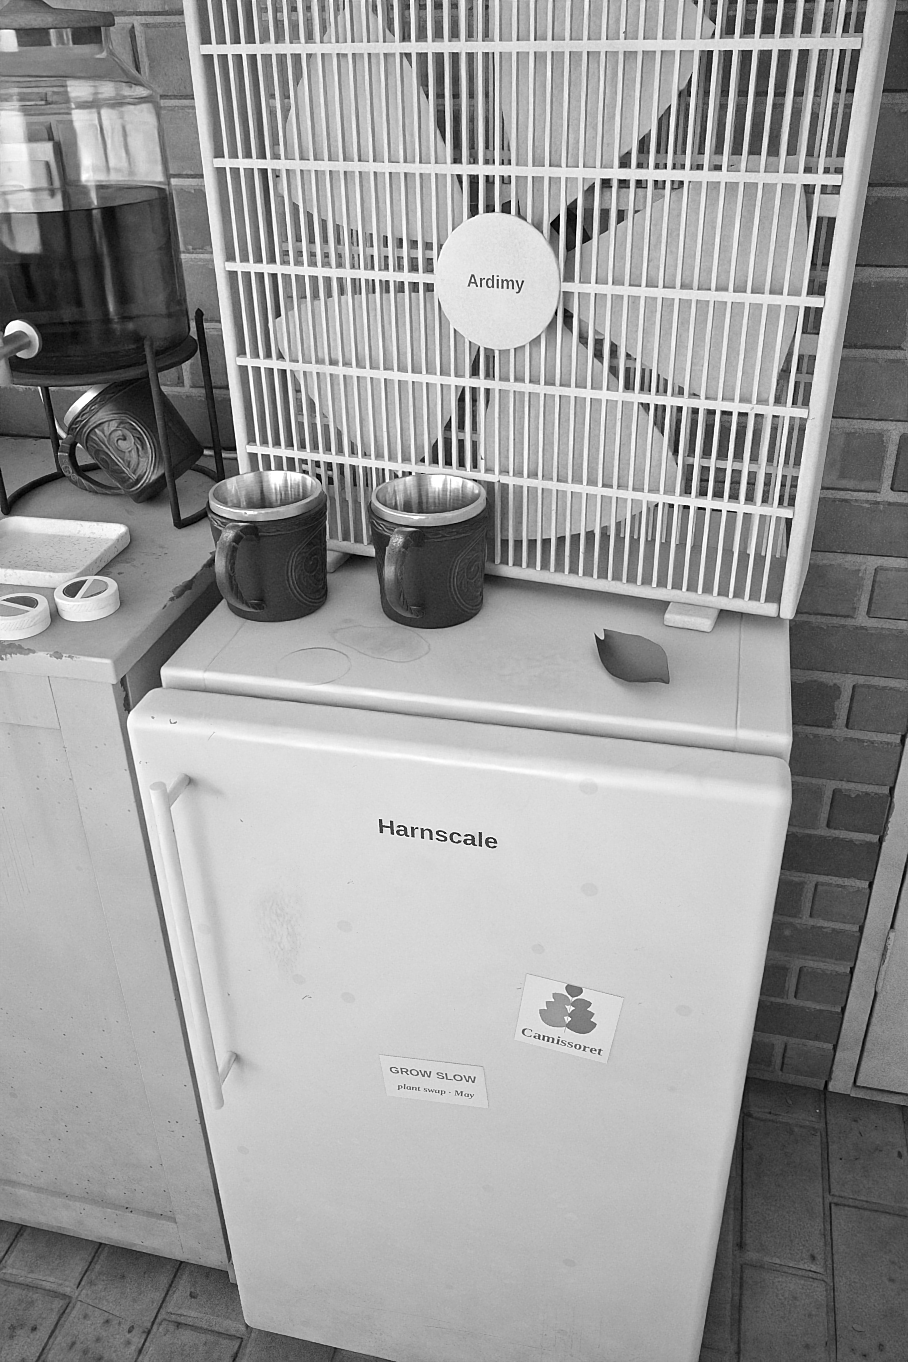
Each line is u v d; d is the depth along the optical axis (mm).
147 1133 1196
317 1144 1043
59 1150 1252
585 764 772
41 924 1064
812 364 1076
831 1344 1260
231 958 942
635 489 906
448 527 881
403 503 955
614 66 788
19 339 940
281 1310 1205
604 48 757
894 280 1024
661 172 781
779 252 818
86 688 893
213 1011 982
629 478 899
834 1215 1390
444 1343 1163
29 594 917
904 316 1036
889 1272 1327
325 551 958
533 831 800
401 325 938
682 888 794
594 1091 920
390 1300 1146
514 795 787
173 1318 1299
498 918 849
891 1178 1432
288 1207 1105
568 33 761
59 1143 1245
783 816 748
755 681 851
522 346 910
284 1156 1064
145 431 1065
